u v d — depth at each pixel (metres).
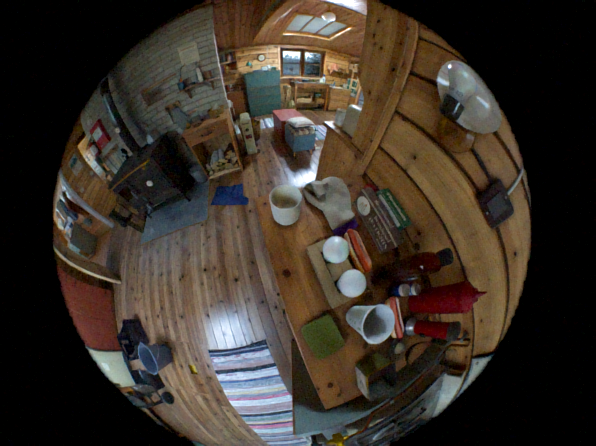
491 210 0.077
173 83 0.583
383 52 0.142
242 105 2.273
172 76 0.508
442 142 0.159
